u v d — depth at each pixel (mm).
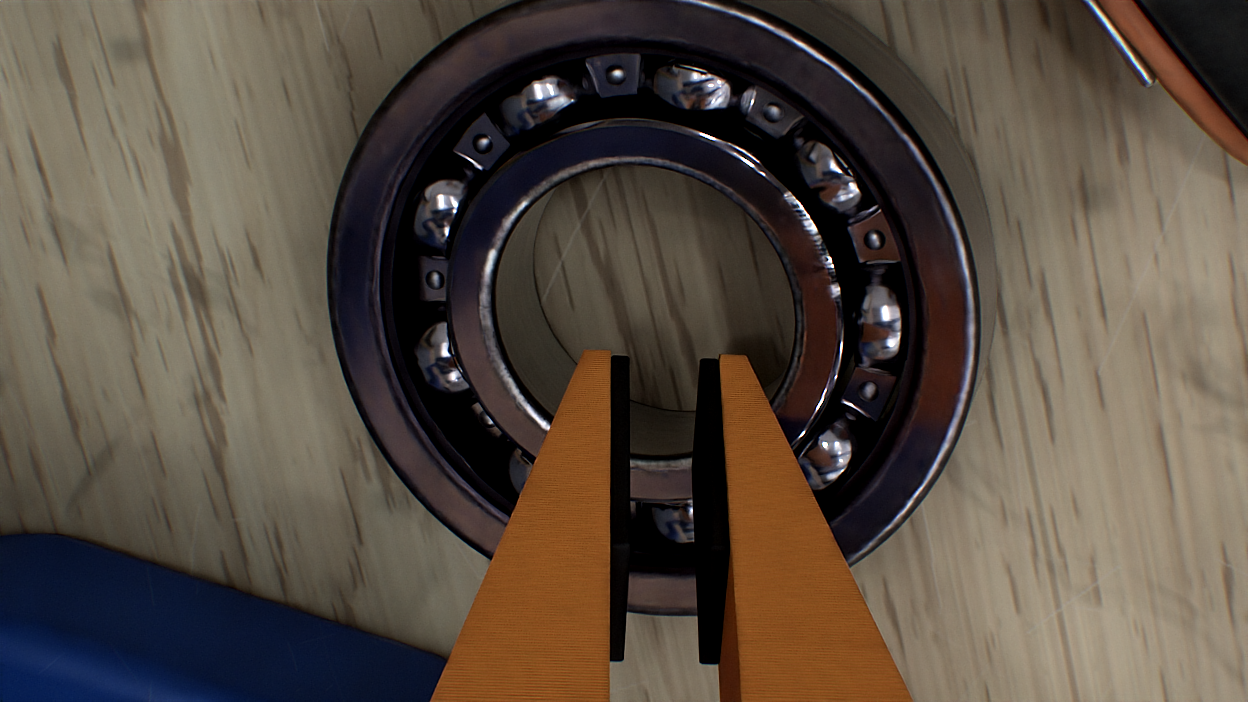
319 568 312
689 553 278
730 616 223
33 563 308
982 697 293
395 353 279
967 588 289
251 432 308
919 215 255
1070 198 269
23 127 301
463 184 272
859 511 269
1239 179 263
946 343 260
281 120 291
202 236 300
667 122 260
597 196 284
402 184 271
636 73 266
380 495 306
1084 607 286
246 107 292
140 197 300
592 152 263
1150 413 275
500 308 275
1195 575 281
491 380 275
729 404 244
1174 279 269
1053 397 278
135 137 297
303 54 288
